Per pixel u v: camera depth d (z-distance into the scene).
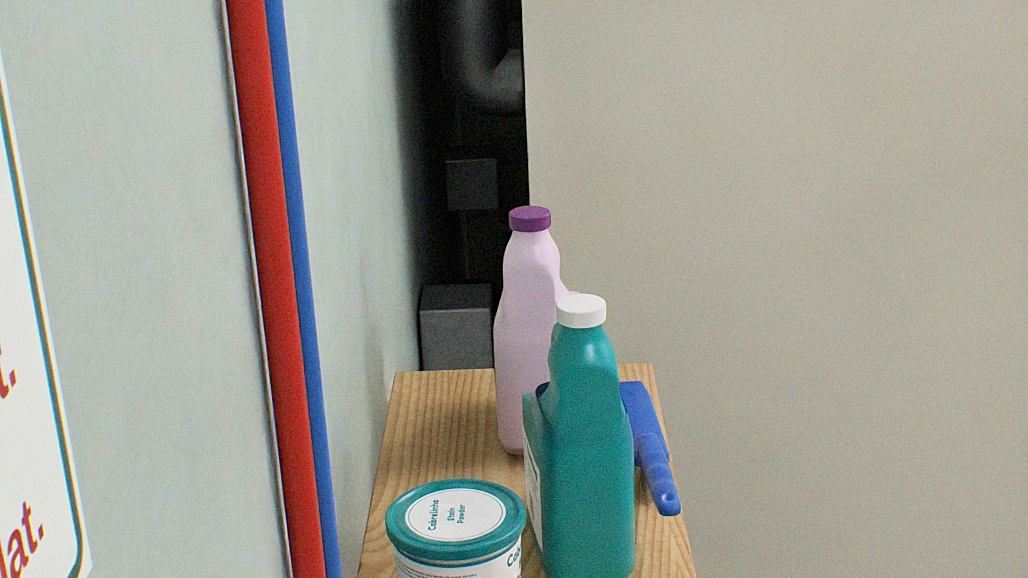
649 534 1.310
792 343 1.895
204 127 0.746
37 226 0.491
